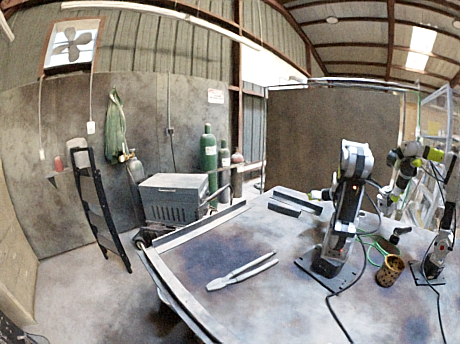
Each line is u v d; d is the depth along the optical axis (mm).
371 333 166
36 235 855
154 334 702
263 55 3112
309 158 1898
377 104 1170
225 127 2652
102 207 972
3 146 459
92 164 873
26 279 430
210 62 2332
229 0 2081
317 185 1884
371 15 2099
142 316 822
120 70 1441
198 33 1988
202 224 635
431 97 1048
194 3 1712
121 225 1731
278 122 2068
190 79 1974
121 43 1296
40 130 812
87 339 438
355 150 323
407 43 2177
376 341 139
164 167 2047
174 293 308
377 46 3217
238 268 426
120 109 1377
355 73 6037
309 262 433
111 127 1324
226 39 2390
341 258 353
